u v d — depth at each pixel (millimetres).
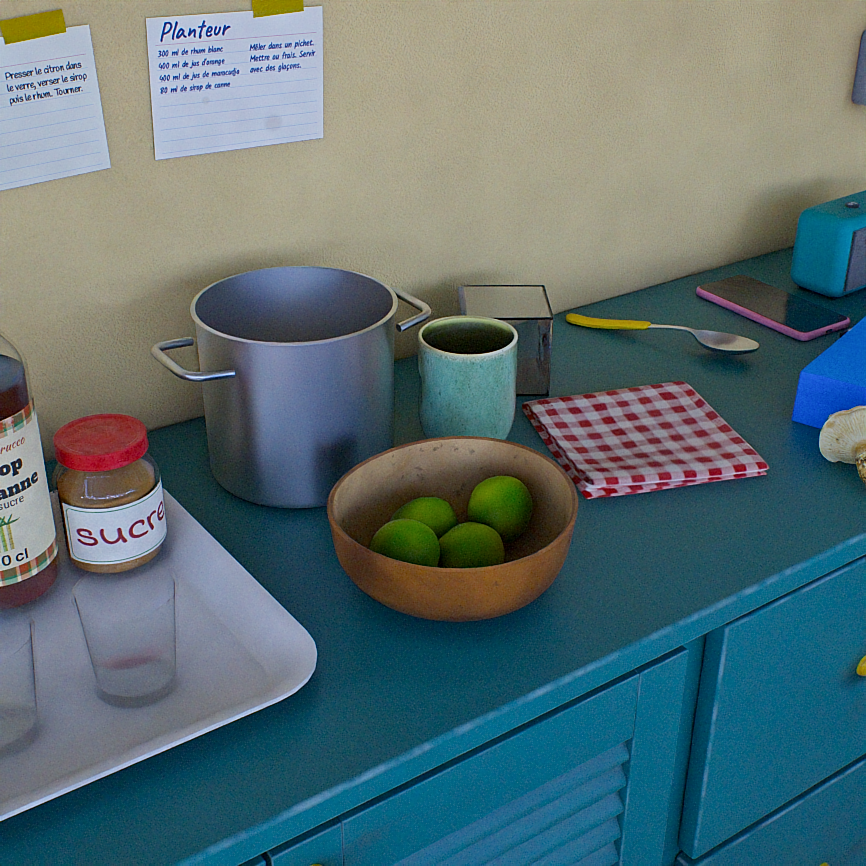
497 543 841
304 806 685
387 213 1119
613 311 1293
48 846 656
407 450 902
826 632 971
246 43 975
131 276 998
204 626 818
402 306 1171
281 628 792
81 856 651
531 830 843
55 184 932
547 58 1154
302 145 1041
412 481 912
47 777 697
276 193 1045
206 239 1024
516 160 1181
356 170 1081
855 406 1042
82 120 924
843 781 1096
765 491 978
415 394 1123
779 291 1319
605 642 810
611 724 843
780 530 929
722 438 1035
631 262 1328
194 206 1006
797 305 1286
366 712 750
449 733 735
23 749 716
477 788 784
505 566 768
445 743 733
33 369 981
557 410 1073
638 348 1213
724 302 1299
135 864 646
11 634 810
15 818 674
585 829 881
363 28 1031
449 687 770
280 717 745
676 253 1364
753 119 1350
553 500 881
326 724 740
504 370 982
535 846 859
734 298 1301
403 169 1110
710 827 987
